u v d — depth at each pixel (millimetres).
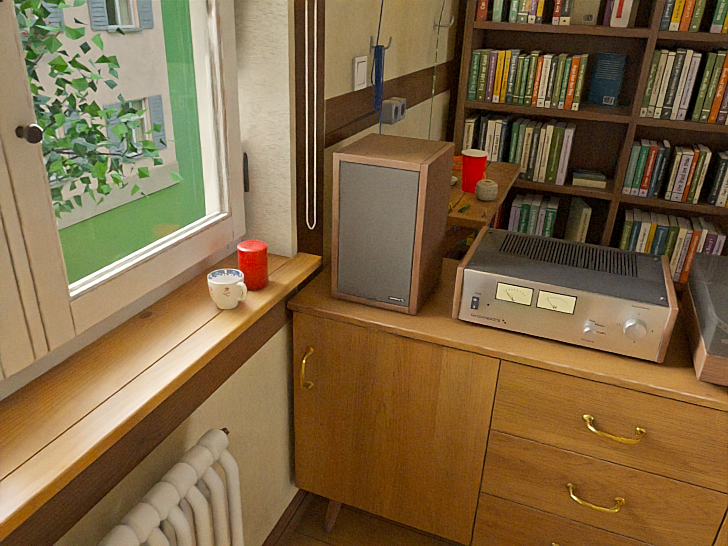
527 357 1196
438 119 2412
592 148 2519
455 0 2307
